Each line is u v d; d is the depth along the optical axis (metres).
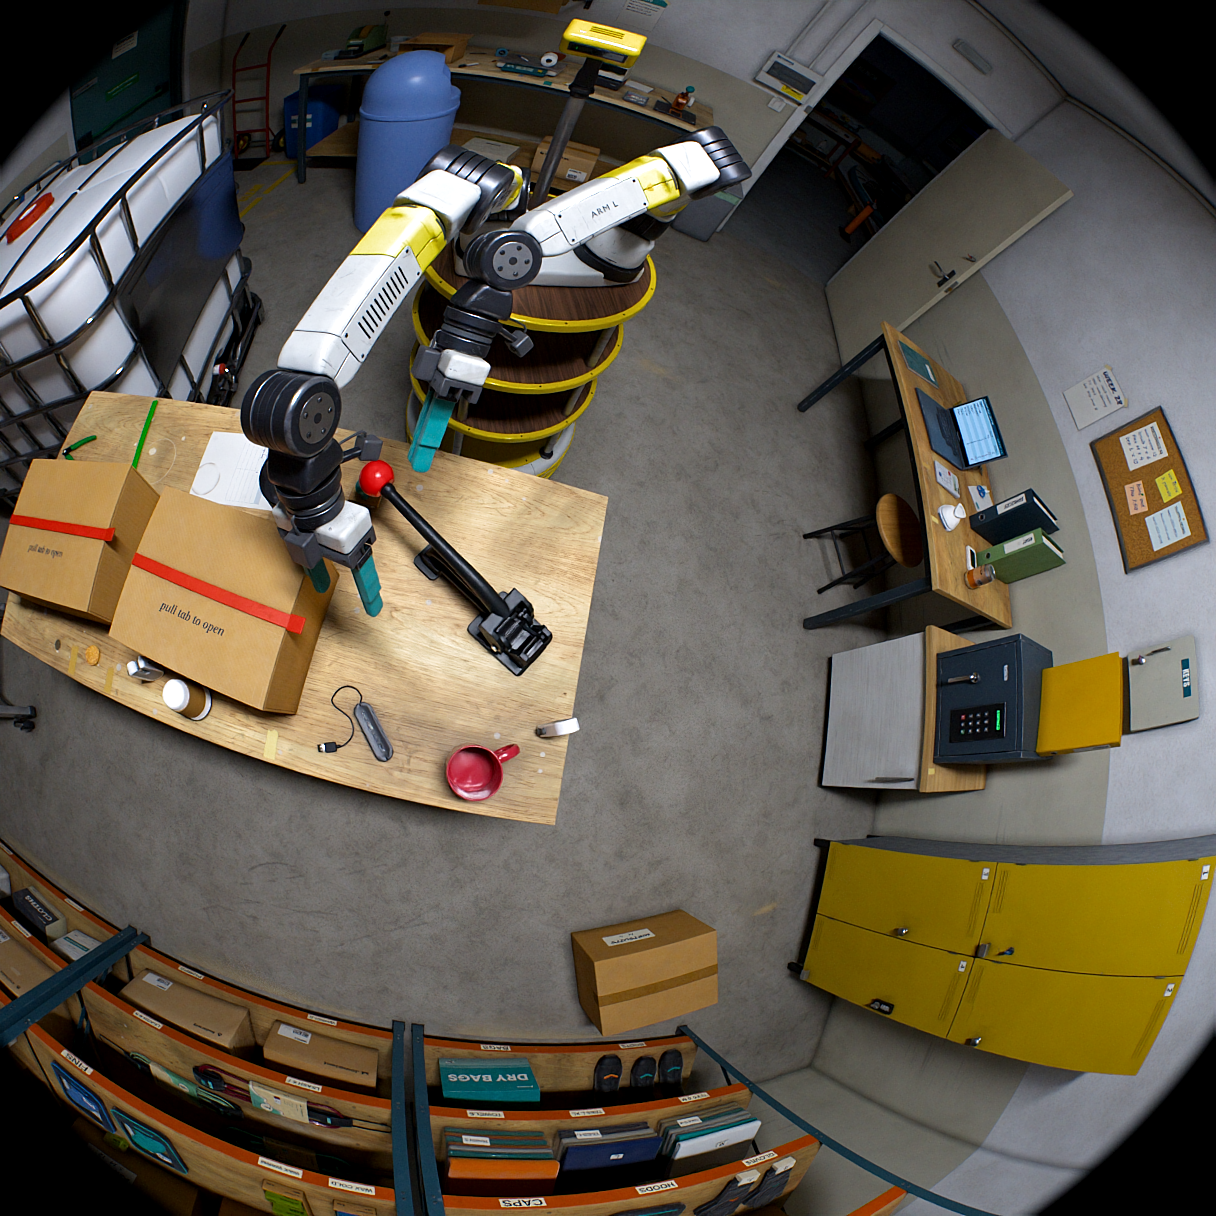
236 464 0.712
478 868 1.412
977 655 1.276
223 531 0.537
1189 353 0.542
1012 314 1.494
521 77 1.261
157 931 0.906
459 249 0.801
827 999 1.673
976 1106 0.645
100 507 0.471
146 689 0.574
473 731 0.765
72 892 0.753
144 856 0.980
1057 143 0.729
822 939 1.532
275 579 0.554
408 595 0.779
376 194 1.558
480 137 1.877
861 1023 1.455
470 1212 0.362
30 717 0.837
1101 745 0.825
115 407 0.614
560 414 1.369
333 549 0.446
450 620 0.794
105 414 0.602
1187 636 0.669
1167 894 0.373
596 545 0.911
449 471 0.850
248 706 0.645
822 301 2.875
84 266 0.368
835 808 1.902
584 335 1.185
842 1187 0.563
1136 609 0.935
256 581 0.543
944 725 1.341
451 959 1.293
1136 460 0.924
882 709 1.636
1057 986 0.564
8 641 0.844
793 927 1.709
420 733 0.736
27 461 0.679
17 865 0.559
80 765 0.941
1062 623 1.268
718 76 1.487
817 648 2.046
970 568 1.426
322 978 1.116
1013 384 1.549
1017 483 1.549
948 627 1.785
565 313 0.902
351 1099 0.653
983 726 1.180
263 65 0.902
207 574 0.518
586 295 0.934
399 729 0.727
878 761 1.580
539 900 1.445
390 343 1.718
